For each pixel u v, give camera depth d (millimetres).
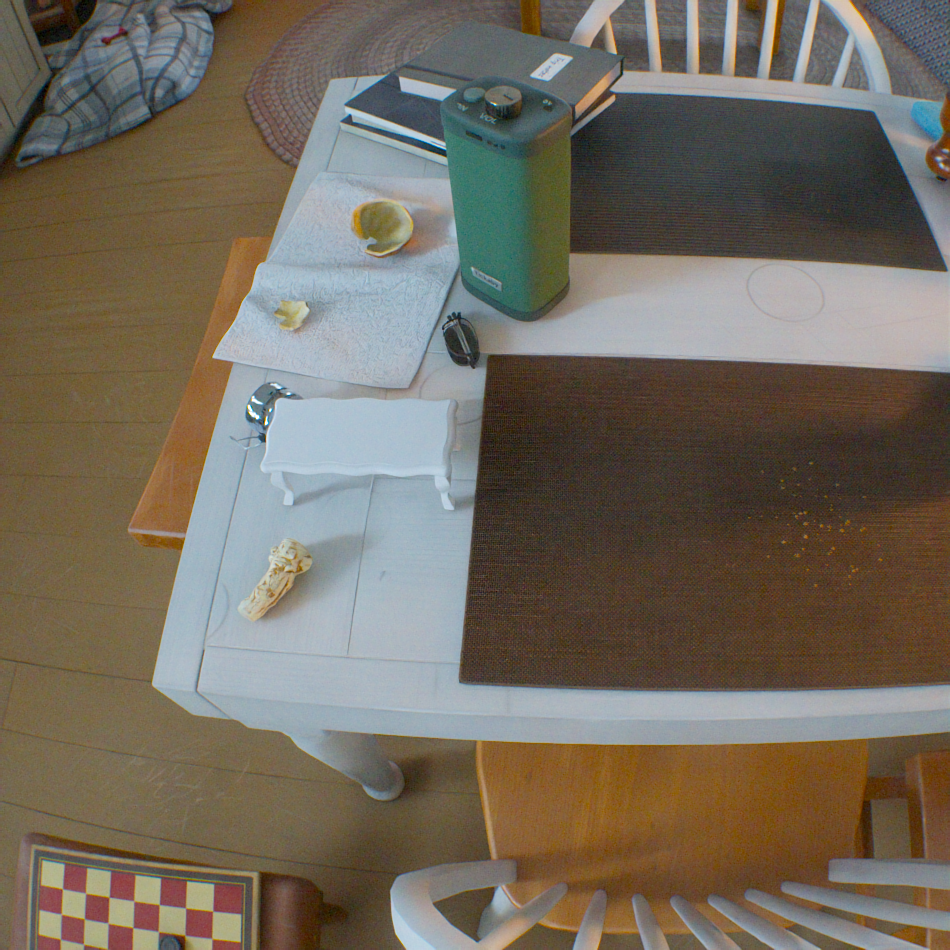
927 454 626
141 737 1303
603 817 777
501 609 590
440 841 1185
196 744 1293
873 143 853
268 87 2335
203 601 612
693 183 822
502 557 611
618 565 600
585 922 563
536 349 717
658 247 772
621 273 759
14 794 1248
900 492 609
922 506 601
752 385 676
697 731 565
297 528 641
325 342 738
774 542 598
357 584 612
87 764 1278
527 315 722
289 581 602
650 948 492
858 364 683
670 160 845
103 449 1640
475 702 556
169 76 2284
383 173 870
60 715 1330
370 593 606
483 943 451
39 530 1545
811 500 613
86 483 1597
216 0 2582
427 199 837
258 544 636
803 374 679
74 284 1936
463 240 699
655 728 560
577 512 626
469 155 604
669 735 578
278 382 670
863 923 871
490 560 611
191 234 1984
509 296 711
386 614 596
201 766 1273
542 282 695
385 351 729
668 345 709
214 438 695
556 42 881
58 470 1622
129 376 1743
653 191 818
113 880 824
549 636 575
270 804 1232
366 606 601
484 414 682
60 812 1231
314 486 660
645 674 554
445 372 712
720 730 562
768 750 795
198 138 2230
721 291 739
